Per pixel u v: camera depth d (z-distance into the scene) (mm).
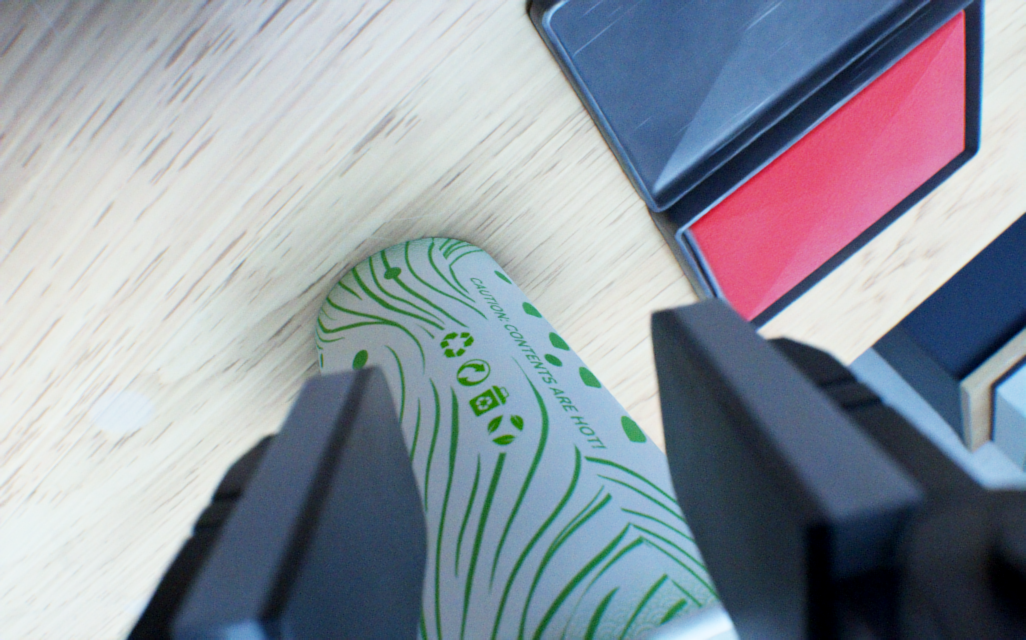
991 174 267
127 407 165
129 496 186
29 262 131
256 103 131
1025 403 1208
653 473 119
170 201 136
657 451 129
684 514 68
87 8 107
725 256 201
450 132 153
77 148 121
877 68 174
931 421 1689
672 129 175
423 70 141
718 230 192
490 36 142
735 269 208
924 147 208
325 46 129
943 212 270
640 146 175
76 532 186
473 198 168
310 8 123
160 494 190
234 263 152
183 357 163
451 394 128
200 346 163
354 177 151
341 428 54
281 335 171
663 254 211
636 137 172
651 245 206
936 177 224
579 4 141
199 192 137
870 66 175
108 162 125
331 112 138
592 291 209
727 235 195
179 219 139
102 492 180
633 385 254
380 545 55
